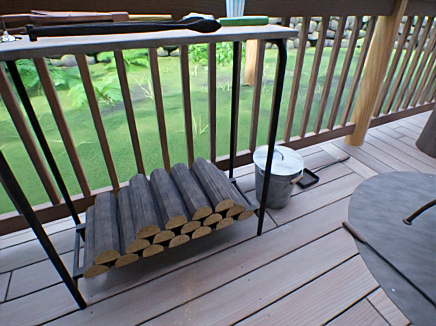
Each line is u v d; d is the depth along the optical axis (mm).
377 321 830
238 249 1074
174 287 929
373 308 866
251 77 3050
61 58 4281
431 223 1192
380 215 1238
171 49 4890
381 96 1759
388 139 1913
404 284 935
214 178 1031
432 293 901
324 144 1839
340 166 1603
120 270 983
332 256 1045
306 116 1477
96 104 921
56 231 1139
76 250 929
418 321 821
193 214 892
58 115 881
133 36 542
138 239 829
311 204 1309
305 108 1463
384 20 1411
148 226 820
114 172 1092
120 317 836
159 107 1039
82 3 756
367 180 1475
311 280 962
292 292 933
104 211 933
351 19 5378
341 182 1465
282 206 1278
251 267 1002
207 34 577
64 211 1072
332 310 862
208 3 922
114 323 820
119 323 820
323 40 1254
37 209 1016
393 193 1378
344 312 858
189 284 940
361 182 1462
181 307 868
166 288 925
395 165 1617
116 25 520
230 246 1089
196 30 575
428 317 829
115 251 808
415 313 844
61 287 918
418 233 1141
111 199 1008
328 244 1097
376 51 1498
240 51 1080
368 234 1138
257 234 1135
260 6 1018
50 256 687
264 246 1088
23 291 899
